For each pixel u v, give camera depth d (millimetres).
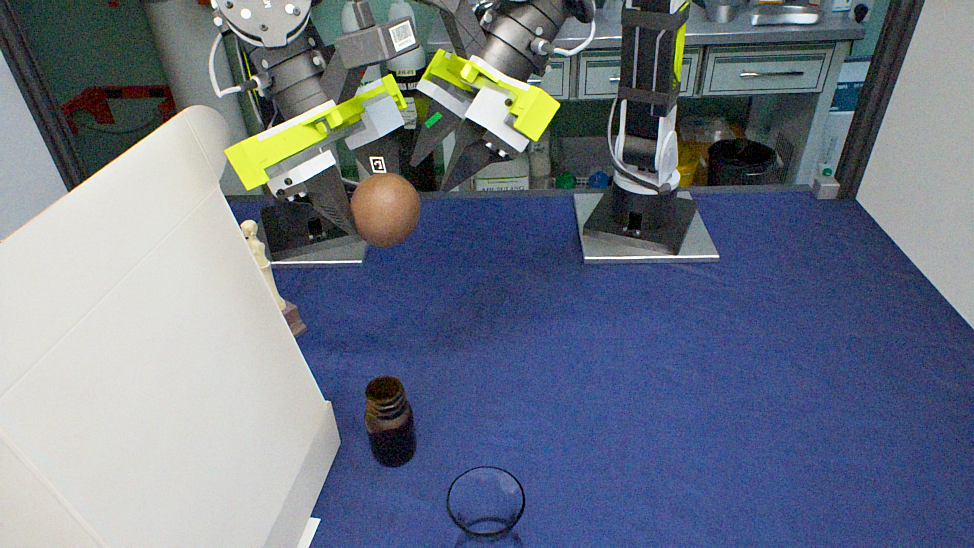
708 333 799
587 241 954
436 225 1029
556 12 514
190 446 448
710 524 590
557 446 667
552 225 1017
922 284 863
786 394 714
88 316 377
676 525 591
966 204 797
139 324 413
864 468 634
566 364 764
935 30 851
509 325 825
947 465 634
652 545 576
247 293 525
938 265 849
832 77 1872
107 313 390
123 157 413
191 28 2163
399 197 518
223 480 478
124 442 394
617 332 806
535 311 846
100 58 2480
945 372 733
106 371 386
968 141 793
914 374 732
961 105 804
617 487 625
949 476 624
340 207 514
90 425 372
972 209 787
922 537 574
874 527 583
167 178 449
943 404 695
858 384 722
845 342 778
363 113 548
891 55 913
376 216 517
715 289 870
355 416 710
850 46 2376
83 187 382
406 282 908
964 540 571
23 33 949
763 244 952
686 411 699
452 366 768
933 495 608
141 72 2506
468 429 689
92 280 382
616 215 962
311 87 498
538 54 518
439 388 740
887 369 740
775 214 1019
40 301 349
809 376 735
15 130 970
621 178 929
